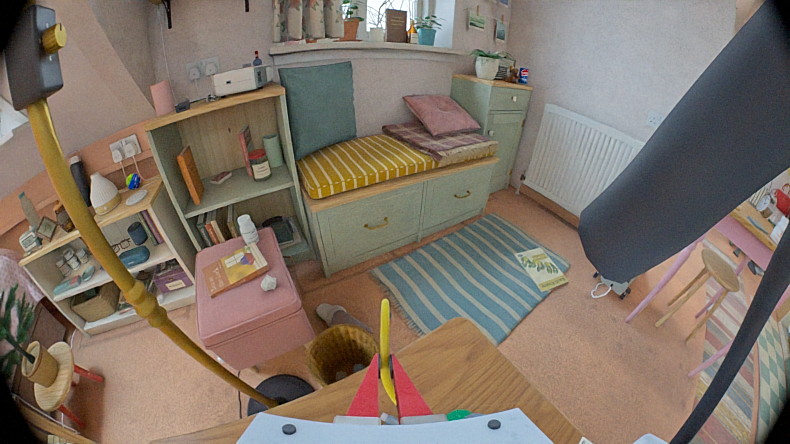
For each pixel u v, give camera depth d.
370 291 1.070
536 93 1.480
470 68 1.476
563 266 1.190
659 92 0.774
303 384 0.683
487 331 0.901
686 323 0.753
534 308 0.993
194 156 0.884
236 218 1.001
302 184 1.001
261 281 0.642
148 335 0.687
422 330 0.907
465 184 1.298
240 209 1.151
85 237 0.131
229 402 0.586
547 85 1.383
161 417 0.440
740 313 0.624
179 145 0.785
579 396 0.630
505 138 1.545
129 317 0.674
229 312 0.536
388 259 1.237
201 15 0.597
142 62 0.490
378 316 0.967
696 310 0.797
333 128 1.079
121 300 0.685
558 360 0.772
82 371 0.326
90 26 0.183
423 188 1.143
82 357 0.427
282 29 0.821
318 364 0.647
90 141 0.483
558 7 1.057
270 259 0.724
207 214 0.893
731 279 0.443
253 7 0.702
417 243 1.343
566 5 1.007
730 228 0.388
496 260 1.240
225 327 0.511
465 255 1.267
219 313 0.526
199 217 0.851
